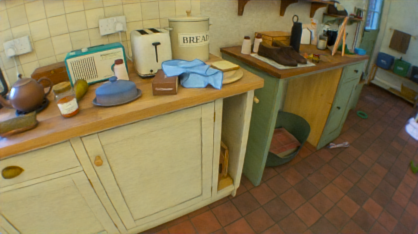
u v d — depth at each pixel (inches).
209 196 46.79
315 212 47.54
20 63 33.33
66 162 25.74
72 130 22.69
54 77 33.73
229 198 53.91
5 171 20.87
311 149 69.47
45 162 24.08
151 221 41.49
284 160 62.39
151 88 31.31
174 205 42.69
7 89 27.00
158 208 40.71
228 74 33.73
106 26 38.06
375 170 57.20
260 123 48.31
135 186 34.59
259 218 47.93
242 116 39.40
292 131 75.17
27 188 24.14
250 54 48.25
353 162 61.85
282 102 81.32
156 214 40.97
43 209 27.40
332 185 54.61
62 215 29.86
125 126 27.84
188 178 40.22
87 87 30.46
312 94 66.38
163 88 28.56
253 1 52.73
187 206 44.70
